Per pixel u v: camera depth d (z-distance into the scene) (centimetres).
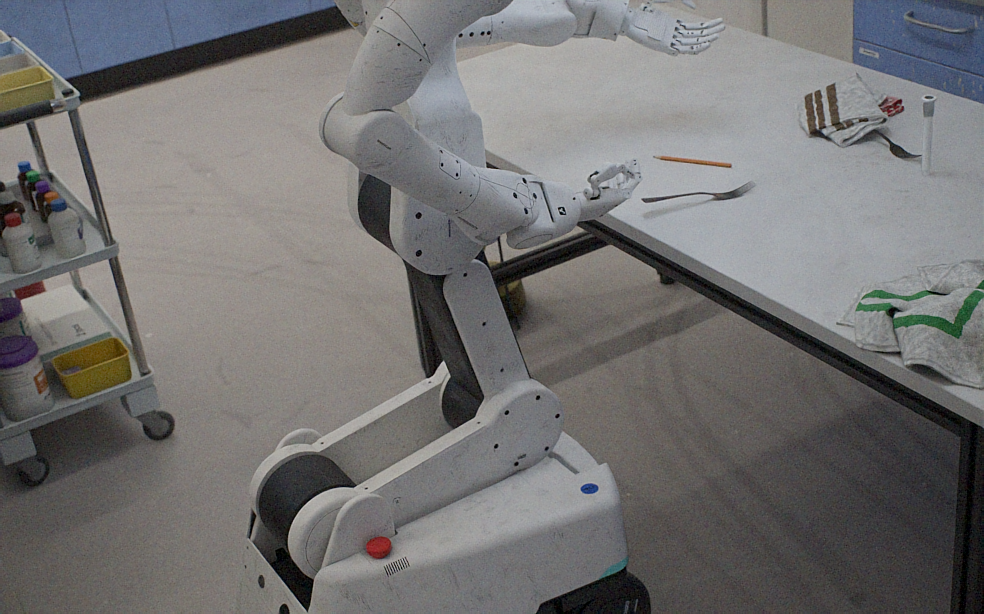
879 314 188.0
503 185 199.6
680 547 272.0
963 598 192.6
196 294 392.2
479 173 197.0
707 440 302.4
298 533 218.2
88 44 539.8
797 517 276.0
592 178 214.2
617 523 228.1
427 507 229.0
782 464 291.8
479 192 196.0
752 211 229.9
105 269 413.5
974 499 182.4
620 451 302.5
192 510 301.4
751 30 433.6
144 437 329.5
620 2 250.8
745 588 259.6
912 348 181.2
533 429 234.8
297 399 336.6
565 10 249.2
